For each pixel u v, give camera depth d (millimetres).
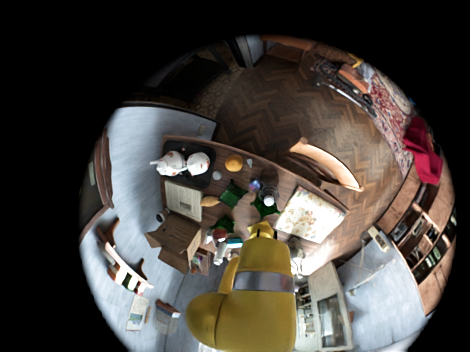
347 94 358
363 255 1834
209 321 57
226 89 467
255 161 410
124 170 138
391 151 636
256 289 87
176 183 444
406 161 575
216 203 503
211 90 436
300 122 752
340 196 1252
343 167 325
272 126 803
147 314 276
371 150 766
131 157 147
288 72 314
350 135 733
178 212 547
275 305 77
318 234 658
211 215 585
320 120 702
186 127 405
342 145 838
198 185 462
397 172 799
